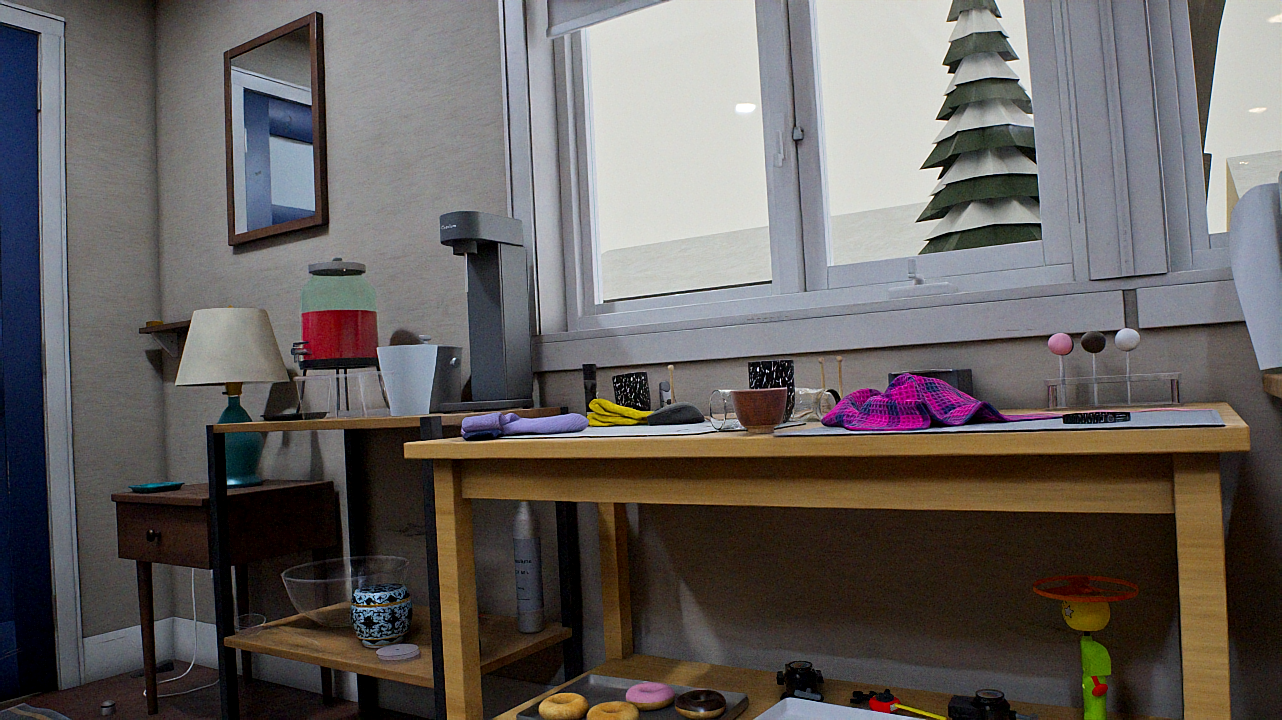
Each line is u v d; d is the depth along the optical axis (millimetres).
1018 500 1036
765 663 1797
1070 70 1583
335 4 2498
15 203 2612
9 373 2574
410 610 1940
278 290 2635
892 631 1658
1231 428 869
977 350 1575
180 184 2922
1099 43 1452
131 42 2942
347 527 2473
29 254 2639
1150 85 1415
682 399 1898
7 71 2605
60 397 2683
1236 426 868
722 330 1832
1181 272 1399
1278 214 1266
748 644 1817
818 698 1513
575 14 2107
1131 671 1442
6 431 2557
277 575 2647
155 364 2962
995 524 1559
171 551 2236
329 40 2511
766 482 1208
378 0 2401
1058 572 1503
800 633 1756
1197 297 1380
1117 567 1454
